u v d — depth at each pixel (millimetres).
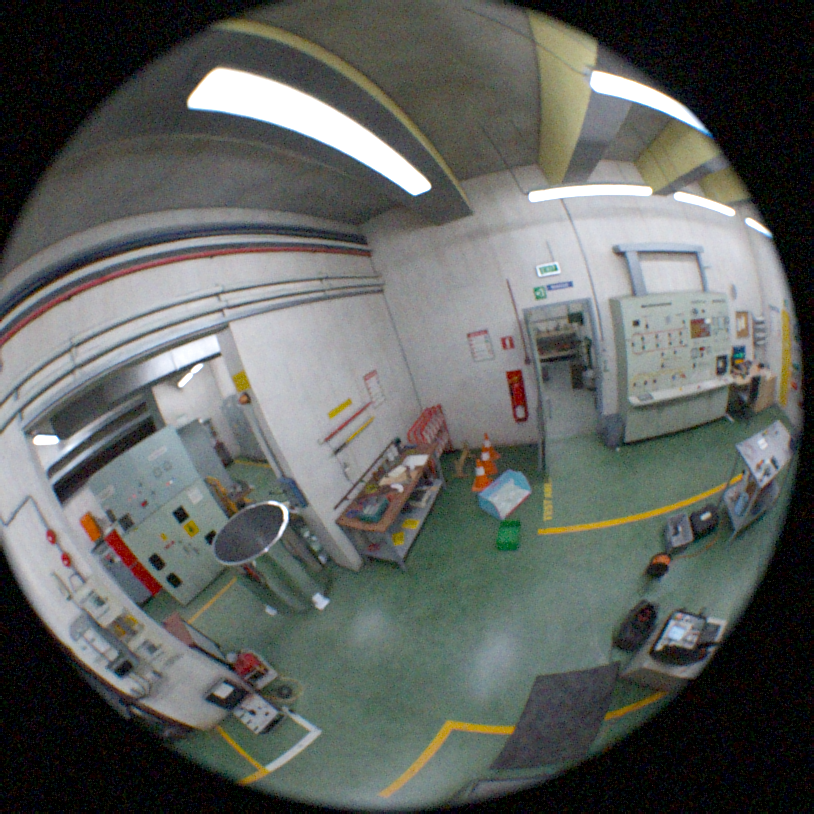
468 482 3561
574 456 3021
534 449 3622
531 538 2189
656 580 777
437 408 4355
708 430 1429
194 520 2691
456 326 3651
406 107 1002
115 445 2406
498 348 3489
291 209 2325
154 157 446
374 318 3650
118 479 1781
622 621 715
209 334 1757
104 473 1591
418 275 3573
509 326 3285
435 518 3104
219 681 660
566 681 527
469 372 3847
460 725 510
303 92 287
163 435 2565
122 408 2674
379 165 859
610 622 798
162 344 1264
